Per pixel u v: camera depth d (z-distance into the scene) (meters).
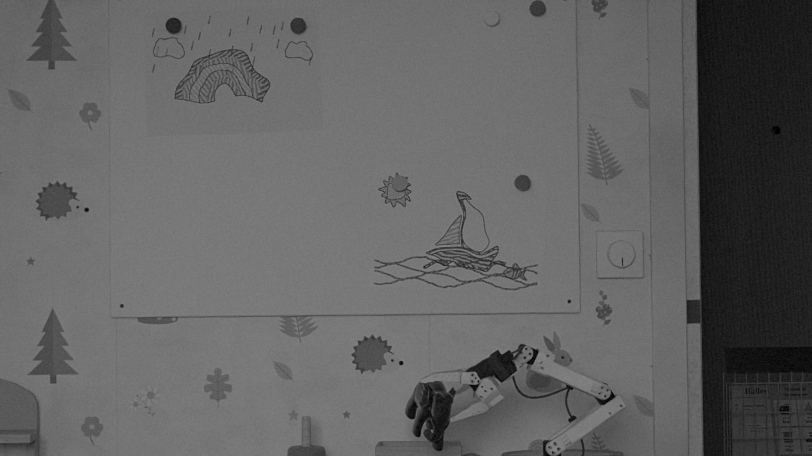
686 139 3.607
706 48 5.813
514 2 3.580
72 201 3.522
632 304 3.591
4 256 3.510
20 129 3.520
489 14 3.558
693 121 3.609
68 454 3.507
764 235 5.807
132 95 3.524
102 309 3.520
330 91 3.551
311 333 3.546
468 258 3.559
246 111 3.538
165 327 3.527
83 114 3.529
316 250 3.539
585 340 3.582
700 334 3.598
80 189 3.524
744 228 5.804
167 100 3.528
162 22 3.532
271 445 3.534
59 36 3.530
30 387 3.506
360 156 3.551
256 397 3.535
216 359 3.532
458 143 3.565
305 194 3.541
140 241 3.517
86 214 3.523
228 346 3.534
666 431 3.575
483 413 3.564
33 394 3.506
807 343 5.806
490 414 3.565
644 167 3.600
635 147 3.600
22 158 3.518
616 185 3.595
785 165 5.819
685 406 3.579
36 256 3.515
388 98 3.558
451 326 3.565
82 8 3.535
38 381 3.508
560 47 3.584
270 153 3.539
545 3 3.585
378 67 3.558
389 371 3.554
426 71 3.565
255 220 3.533
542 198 3.572
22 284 3.511
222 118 3.534
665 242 3.587
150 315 3.514
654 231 3.586
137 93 3.525
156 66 3.529
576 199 3.577
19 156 3.518
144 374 3.522
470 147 3.566
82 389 3.513
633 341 3.588
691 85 3.611
